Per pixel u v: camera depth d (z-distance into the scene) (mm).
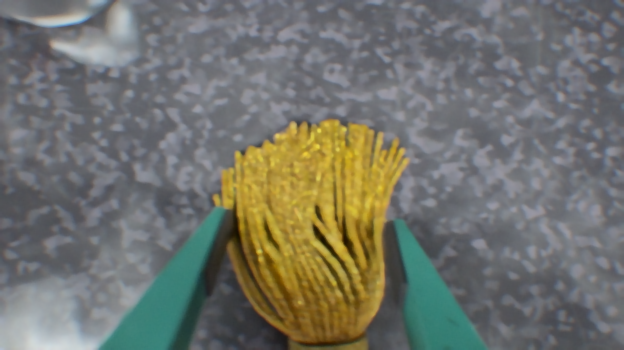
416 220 163
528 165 168
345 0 177
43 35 171
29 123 164
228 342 153
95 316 153
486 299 159
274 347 154
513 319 158
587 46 178
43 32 171
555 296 160
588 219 165
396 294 128
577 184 167
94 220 159
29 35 170
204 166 164
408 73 173
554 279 161
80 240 158
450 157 168
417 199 164
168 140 165
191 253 125
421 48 175
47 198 160
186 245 128
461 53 175
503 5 179
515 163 168
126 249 158
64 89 167
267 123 168
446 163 167
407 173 166
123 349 94
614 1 181
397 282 128
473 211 164
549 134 171
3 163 162
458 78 173
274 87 170
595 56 177
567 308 159
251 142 166
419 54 174
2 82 167
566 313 159
